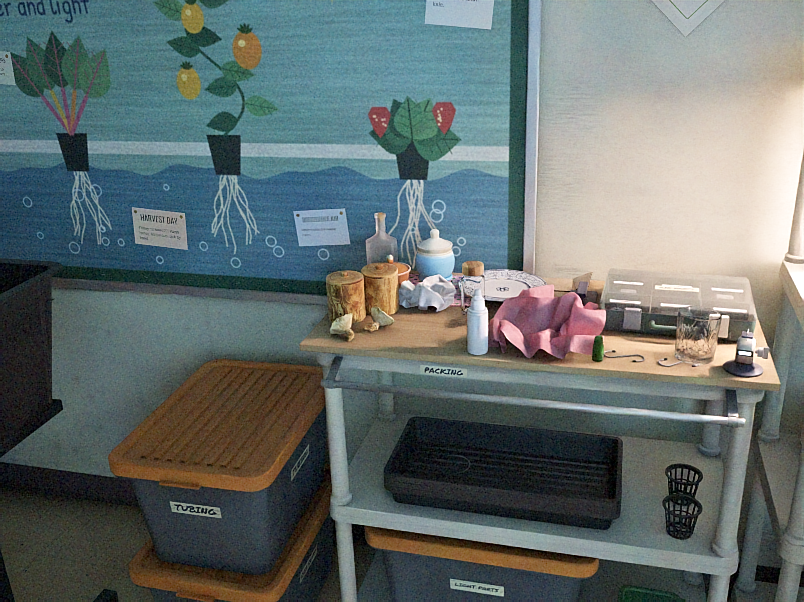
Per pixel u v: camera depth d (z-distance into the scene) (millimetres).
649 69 1837
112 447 2716
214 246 2298
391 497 1916
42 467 2840
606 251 2021
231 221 2253
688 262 1978
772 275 1937
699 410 2116
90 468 2780
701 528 1767
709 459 2014
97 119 2243
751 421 1562
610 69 1859
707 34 1780
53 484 2852
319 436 2218
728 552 1672
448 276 2026
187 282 2369
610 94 1880
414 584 1986
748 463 2135
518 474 1923
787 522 1690
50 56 2208
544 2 1842
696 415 1499
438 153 2025
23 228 2452
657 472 1970
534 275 2002
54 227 2420
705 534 1748
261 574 1958
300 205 2179
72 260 2448
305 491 2154
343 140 2078
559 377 1615
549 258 2067
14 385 1818
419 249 2001
